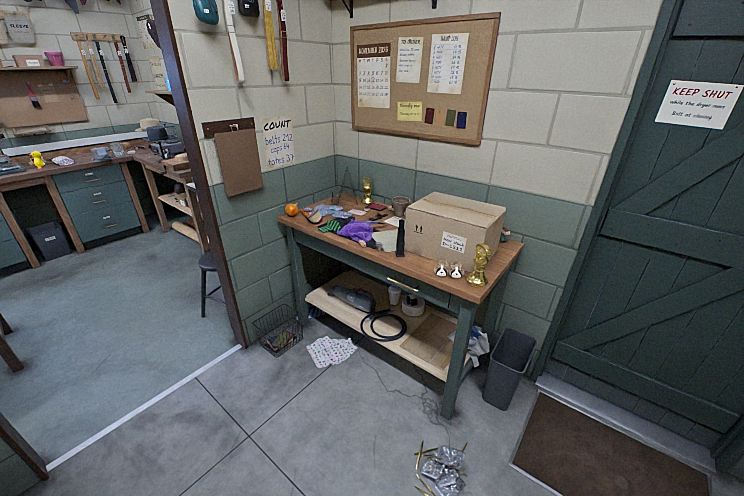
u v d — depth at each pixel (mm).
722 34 1029
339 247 1748
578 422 1685
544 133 1421
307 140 2025
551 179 1474
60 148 3284
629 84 1179
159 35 1335
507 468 1490
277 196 1977
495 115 1521
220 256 1807
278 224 2050
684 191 1260
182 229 3576
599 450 1552
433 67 1603
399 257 1526
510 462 1509
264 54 1631
